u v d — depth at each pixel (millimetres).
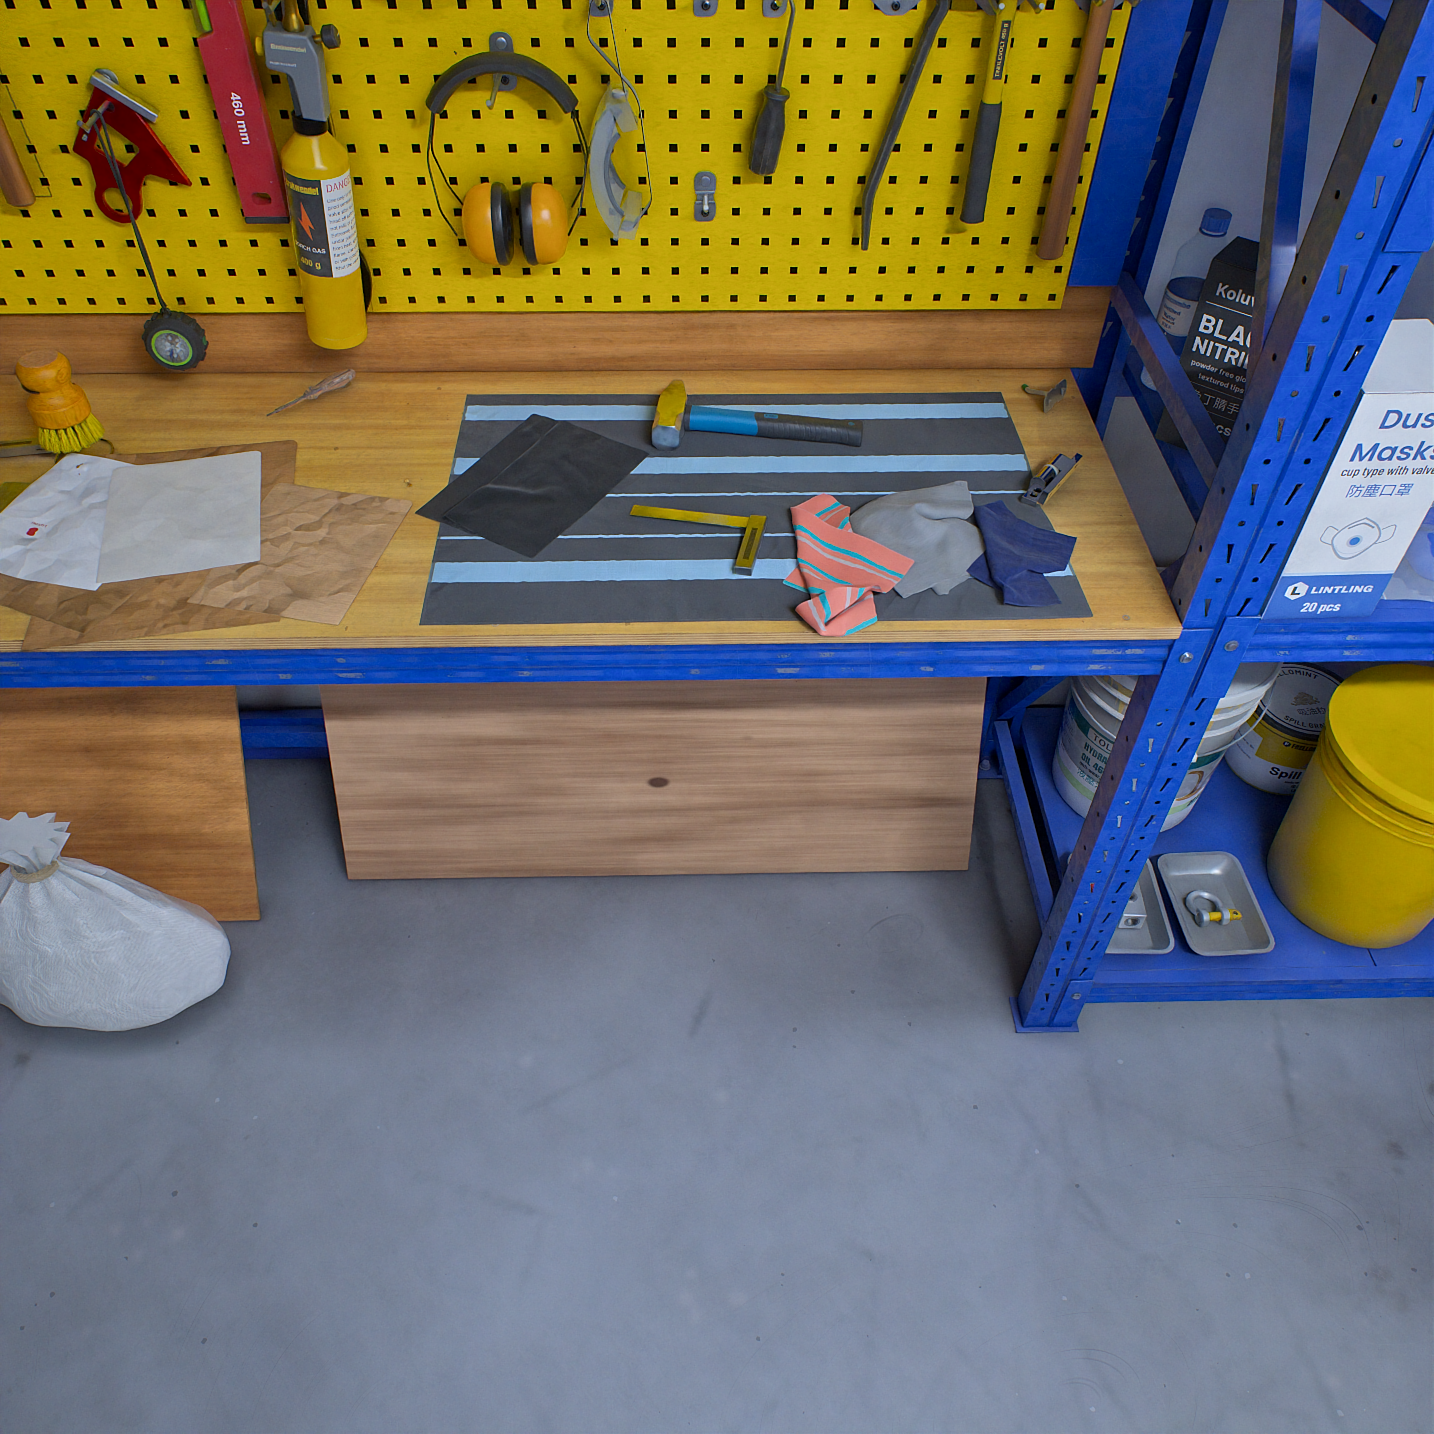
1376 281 1032
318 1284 1692
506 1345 1640
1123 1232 1751
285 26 1253
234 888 2088
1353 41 1463
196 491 1468
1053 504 1469
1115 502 1473
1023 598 1335
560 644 1311
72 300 1558
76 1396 1593
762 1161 1819
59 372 1413
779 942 2087
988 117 1372
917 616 1324
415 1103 1878
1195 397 1391
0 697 1995
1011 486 1493
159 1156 1817
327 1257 1718
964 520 1444
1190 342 1467
